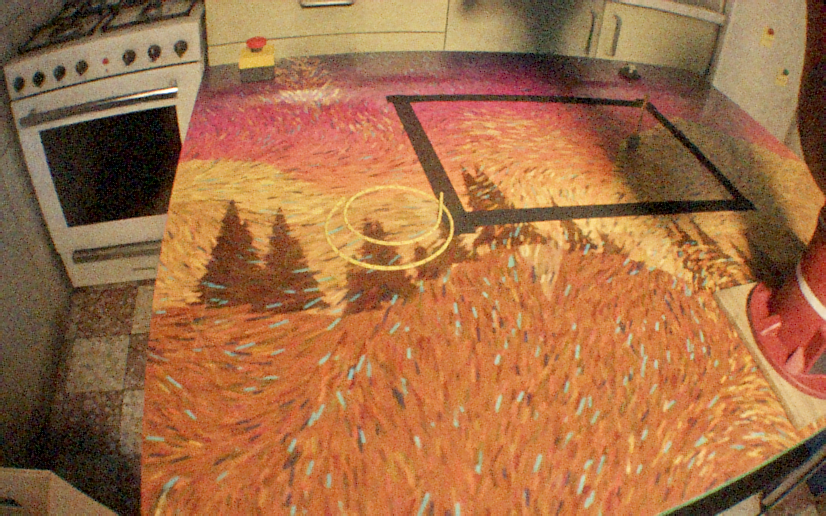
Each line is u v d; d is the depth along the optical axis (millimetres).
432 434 467
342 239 652
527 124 914
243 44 1168
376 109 909
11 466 879
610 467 447
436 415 483
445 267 629
